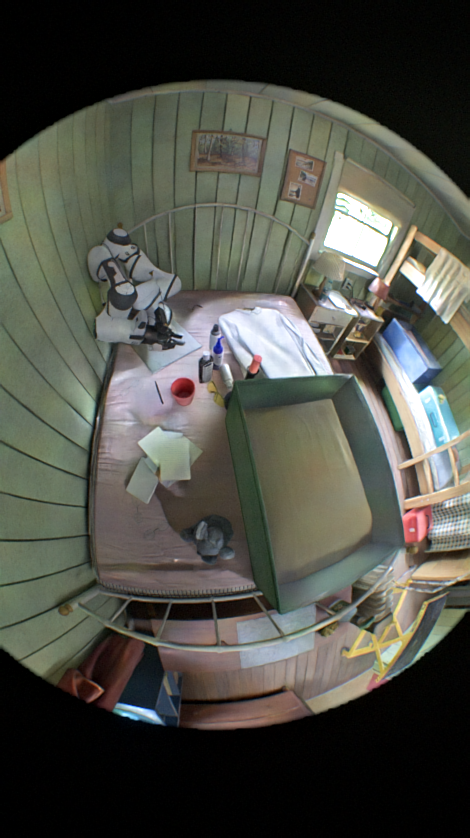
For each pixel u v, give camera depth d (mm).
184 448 715
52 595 285
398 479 1271
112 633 431
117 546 589
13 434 368
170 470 664
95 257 556
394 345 1441
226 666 337
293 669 443
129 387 928
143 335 646
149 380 957
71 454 682
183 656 366
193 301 1301
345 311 1307
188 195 789
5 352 329
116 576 523
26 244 278
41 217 275
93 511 655
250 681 399
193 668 321
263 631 460
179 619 495
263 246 1166
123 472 739
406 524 990
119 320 594
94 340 918
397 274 1161
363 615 413
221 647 238
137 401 898
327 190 664
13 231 196
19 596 157
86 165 293
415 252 858
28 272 342
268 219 964
